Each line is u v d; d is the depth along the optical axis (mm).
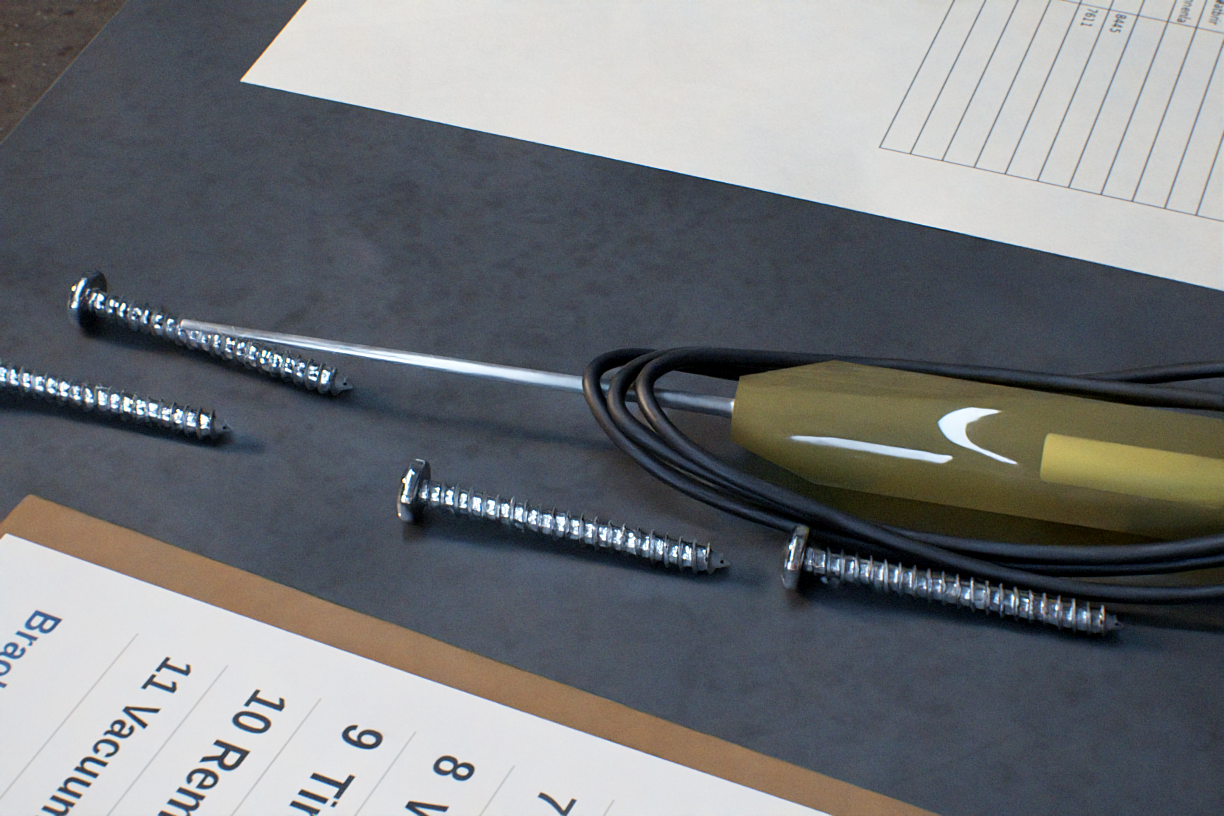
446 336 527
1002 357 524
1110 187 564
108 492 494
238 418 509
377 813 434
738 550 485
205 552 483
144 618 465
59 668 456
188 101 584
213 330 509
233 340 516
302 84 588
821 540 484
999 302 536
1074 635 470
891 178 565
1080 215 557
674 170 566
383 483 497
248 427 507
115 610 466
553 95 586
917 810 437
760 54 598
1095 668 464
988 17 610
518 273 541
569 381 498
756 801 436
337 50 598
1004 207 558
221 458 501
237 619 465
